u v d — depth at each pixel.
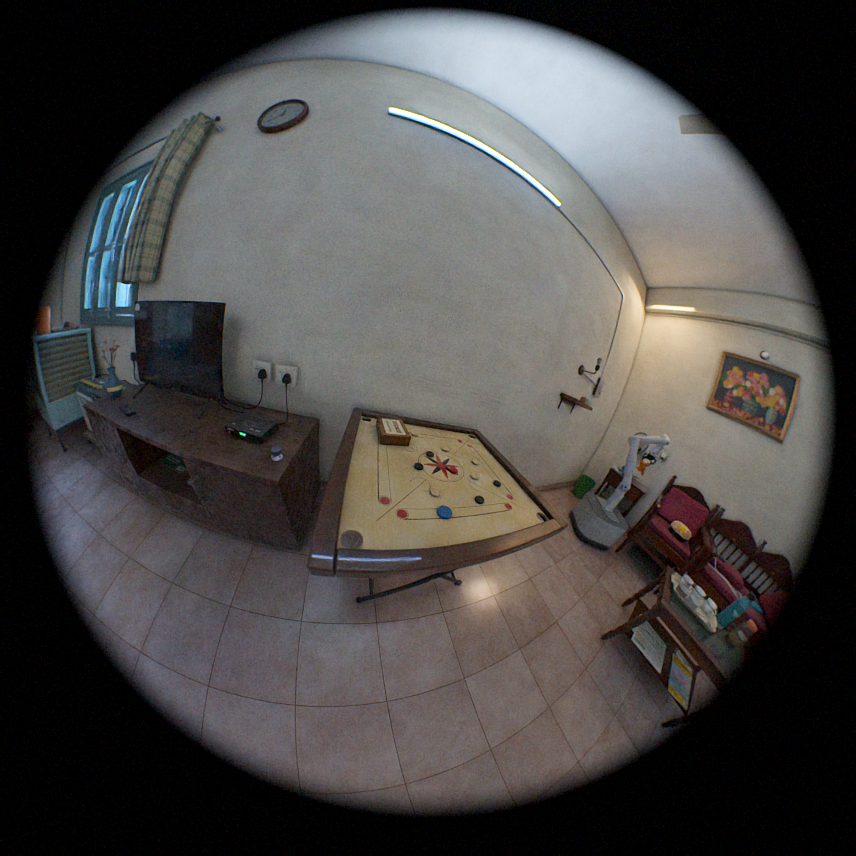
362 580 0.573
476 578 0.706
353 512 0.326
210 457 0.312
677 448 0.832
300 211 0.387
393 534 0.308
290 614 0.316
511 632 0.422
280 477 0.404
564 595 0.584
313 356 0.688
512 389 1.025
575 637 0.335
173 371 0.332
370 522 0.318
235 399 0.626
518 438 1.210
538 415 1.179
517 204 0.556
